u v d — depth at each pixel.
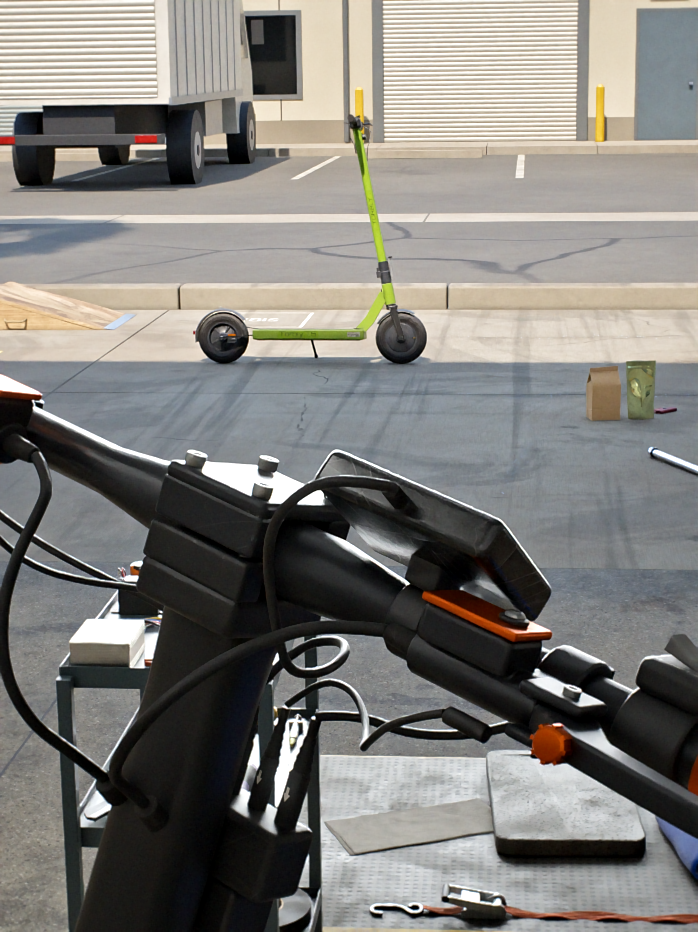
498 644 0.625
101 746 3.976
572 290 10.730
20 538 0.738
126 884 0.757
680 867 3.319
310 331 8.861
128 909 0.757
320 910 2.998
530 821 3.436
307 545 0.718
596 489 6.273
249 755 0.795
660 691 0.624
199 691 0.739
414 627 0.680
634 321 10.229
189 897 0.766
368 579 0.702
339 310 10.841
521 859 3.361
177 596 0.733
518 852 3.363
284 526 0.729
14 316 10.215
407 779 3.741
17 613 4.947
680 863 3.335
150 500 0.764
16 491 6.359
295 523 0.731
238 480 0.737
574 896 3.210
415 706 4.195
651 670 0.626
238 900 0.780
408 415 7.620
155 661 0.755
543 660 0.650
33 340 9.827
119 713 4.176
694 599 4.991
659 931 3.077
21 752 3.947
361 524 0.692
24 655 4.594
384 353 8.894
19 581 5.252
